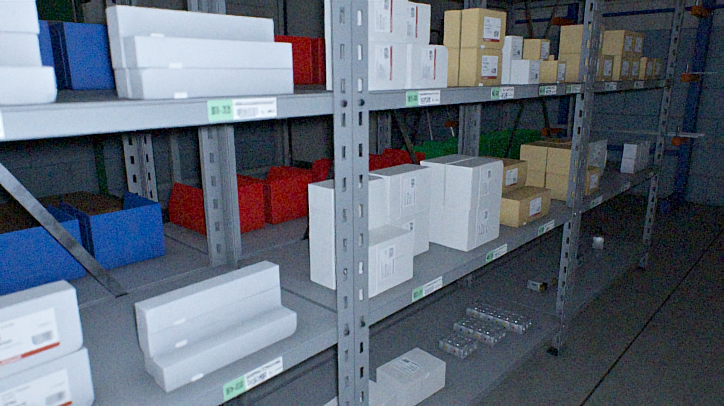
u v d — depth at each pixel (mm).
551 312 1703
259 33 719
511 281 1958
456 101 982
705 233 2915
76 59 974
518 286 1911
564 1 2420
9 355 560
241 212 1310
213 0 968
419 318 1665
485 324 1566
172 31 628
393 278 986
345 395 875
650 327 1843
